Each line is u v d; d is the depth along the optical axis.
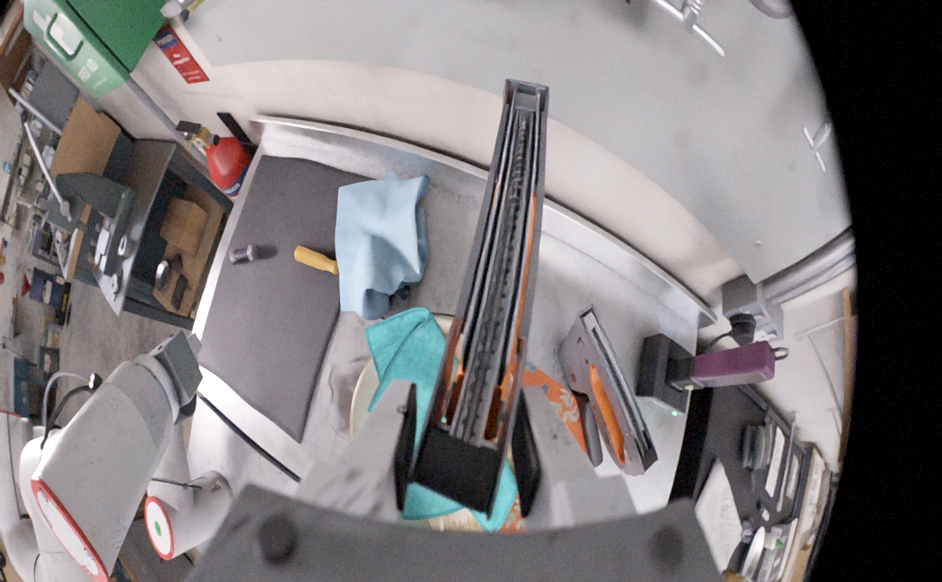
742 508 0.229
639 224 0.304
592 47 0.147
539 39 0.169
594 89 0.176
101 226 0.762
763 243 0.116
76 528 0.062
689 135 0.135
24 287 1.221
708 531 0.251
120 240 0.739
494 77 0.226
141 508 1.222
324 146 0.481
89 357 1.745
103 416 0.119
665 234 0.280
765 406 0.243
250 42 0.277
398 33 0.224
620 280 0.383
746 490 0.234
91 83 0.224
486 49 0.203
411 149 0.404
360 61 0.272
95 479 0.092
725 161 0.116
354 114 0.416
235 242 0.498
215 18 0.239
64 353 1.937
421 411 0.372
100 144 0.681
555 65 0.181
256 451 0.586
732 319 0.220
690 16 0.056
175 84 0.449
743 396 0.282
